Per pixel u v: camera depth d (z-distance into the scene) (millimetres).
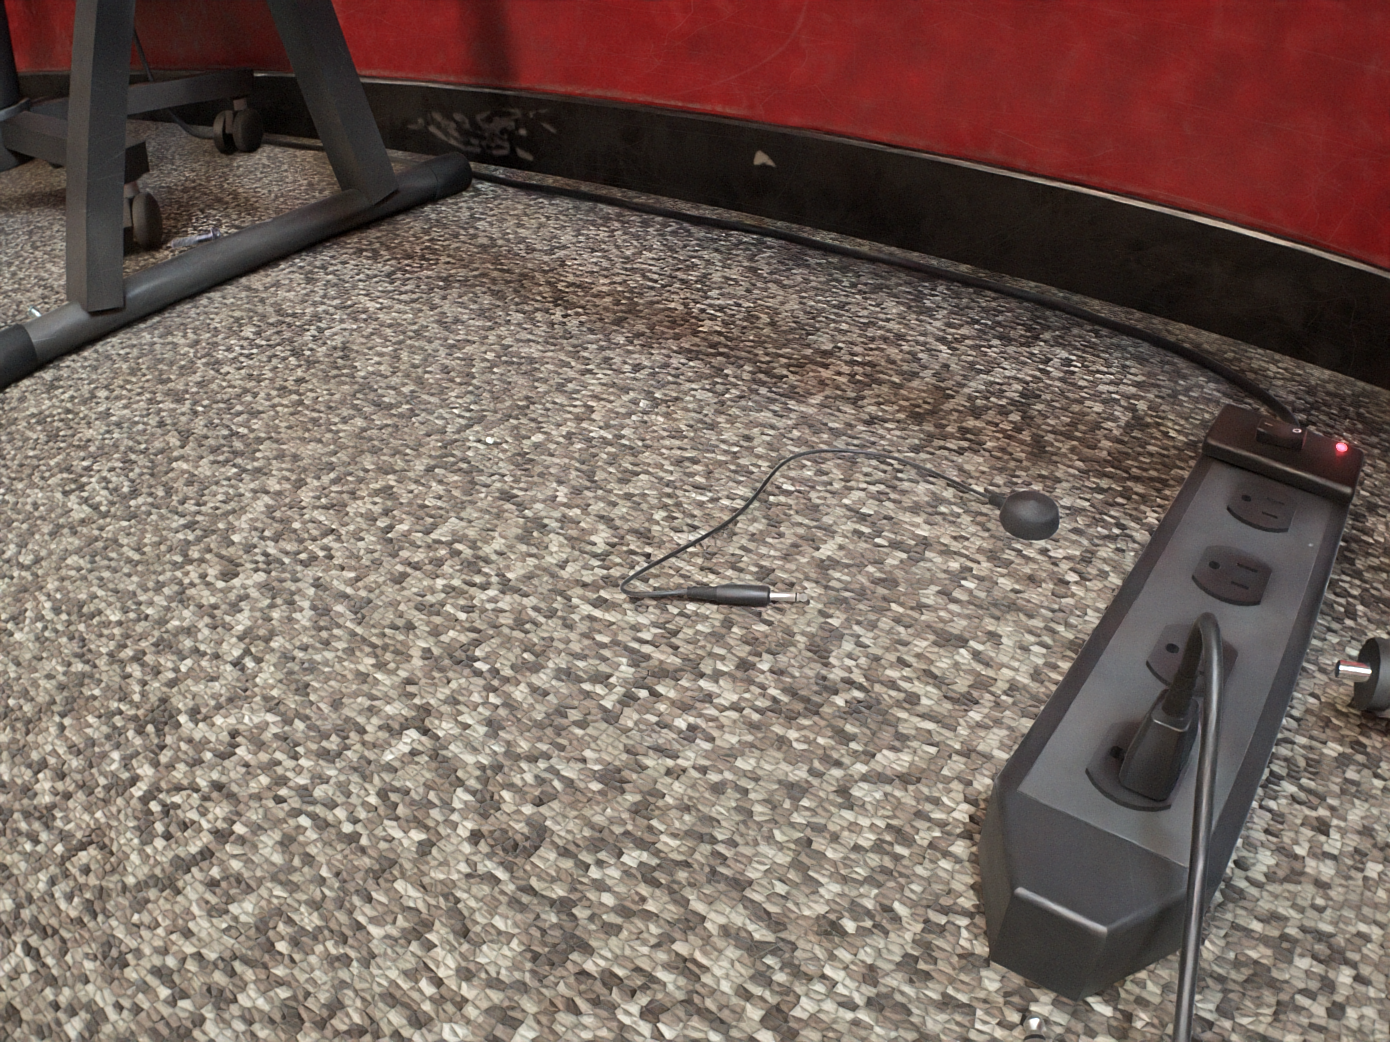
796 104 745
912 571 440
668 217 802
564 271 716
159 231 805
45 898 298
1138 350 615
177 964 283
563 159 892
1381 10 478
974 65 651
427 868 318
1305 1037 257
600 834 331
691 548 454
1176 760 274
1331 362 598
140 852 317
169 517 479
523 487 495
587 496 488
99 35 556
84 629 411
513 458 516
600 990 284
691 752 359
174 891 306
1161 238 630
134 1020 266
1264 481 422
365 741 363
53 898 298
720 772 352
